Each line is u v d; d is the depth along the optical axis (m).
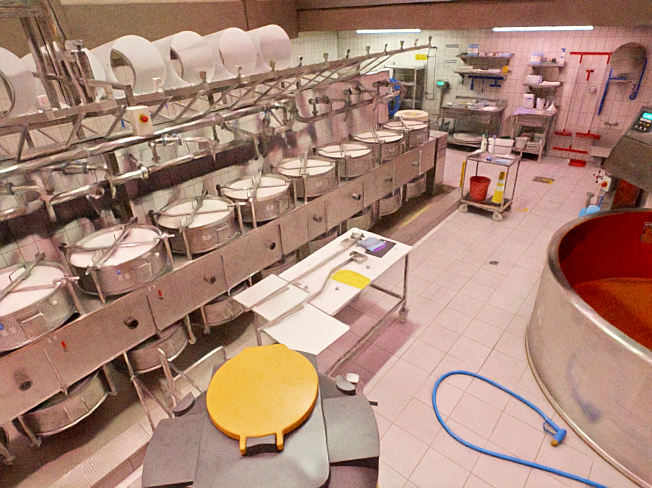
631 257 4.116
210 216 3.414
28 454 2.923
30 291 2.567
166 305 3.192
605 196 4.008
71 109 2.804
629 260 4.134
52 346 2.610
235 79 3.202
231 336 3.903
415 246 5.266
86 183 3.608
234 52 5.804
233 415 1.708
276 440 1.622
